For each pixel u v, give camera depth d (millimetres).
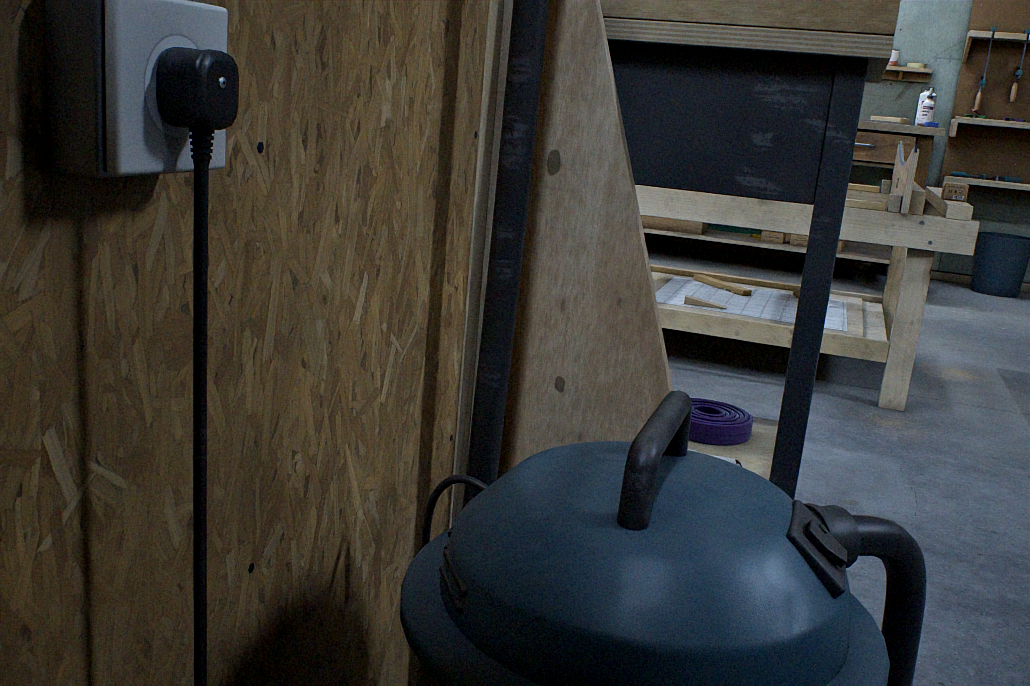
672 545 600
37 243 463
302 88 660
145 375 554
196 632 541
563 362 1048
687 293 3193
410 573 718
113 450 538
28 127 446
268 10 608
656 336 1007
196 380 504
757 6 955
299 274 696
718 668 568
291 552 752
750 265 5212
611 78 970
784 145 997
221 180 591
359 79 732
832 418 2586
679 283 3370
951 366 3302
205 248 489
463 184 964
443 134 898
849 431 2487
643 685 568
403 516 957
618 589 584
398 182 825
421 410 956
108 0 430
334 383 774
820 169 986
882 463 2267
